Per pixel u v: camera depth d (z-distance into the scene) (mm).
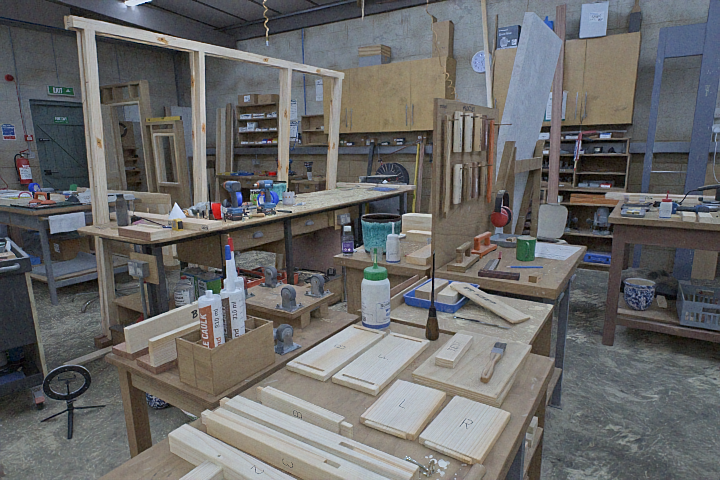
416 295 1593
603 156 4858
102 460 1997
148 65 7754
